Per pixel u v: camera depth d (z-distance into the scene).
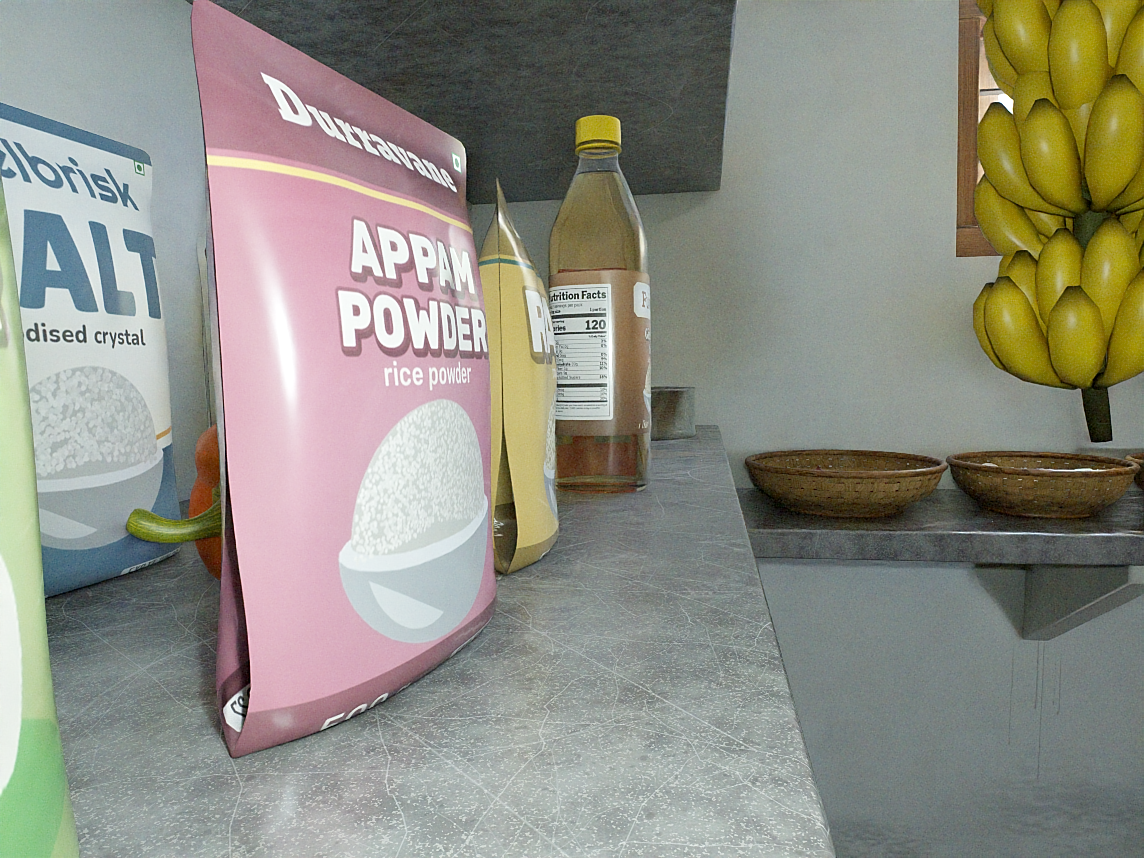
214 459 0.278
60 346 0.287
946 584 1.143
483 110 0.780
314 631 0.174
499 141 0.886
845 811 1.199
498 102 0.757
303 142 0.174
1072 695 1.122
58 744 0.112
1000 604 1.131
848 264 1.129
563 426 0.526
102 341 0.304
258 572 0.168
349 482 0.180
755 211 1.147
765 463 1.088
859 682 1.178
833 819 1.204
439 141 0.249
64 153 0.314
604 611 0.272
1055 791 1.139
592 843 0.137
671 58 0.656
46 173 0.295
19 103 0.407
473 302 0.235
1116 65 0.457
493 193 1.144
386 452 0.190
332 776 0.162
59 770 0.112
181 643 0.245
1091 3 0.450
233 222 0.163
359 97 0.208
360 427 0.182
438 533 0.213
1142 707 1.106
